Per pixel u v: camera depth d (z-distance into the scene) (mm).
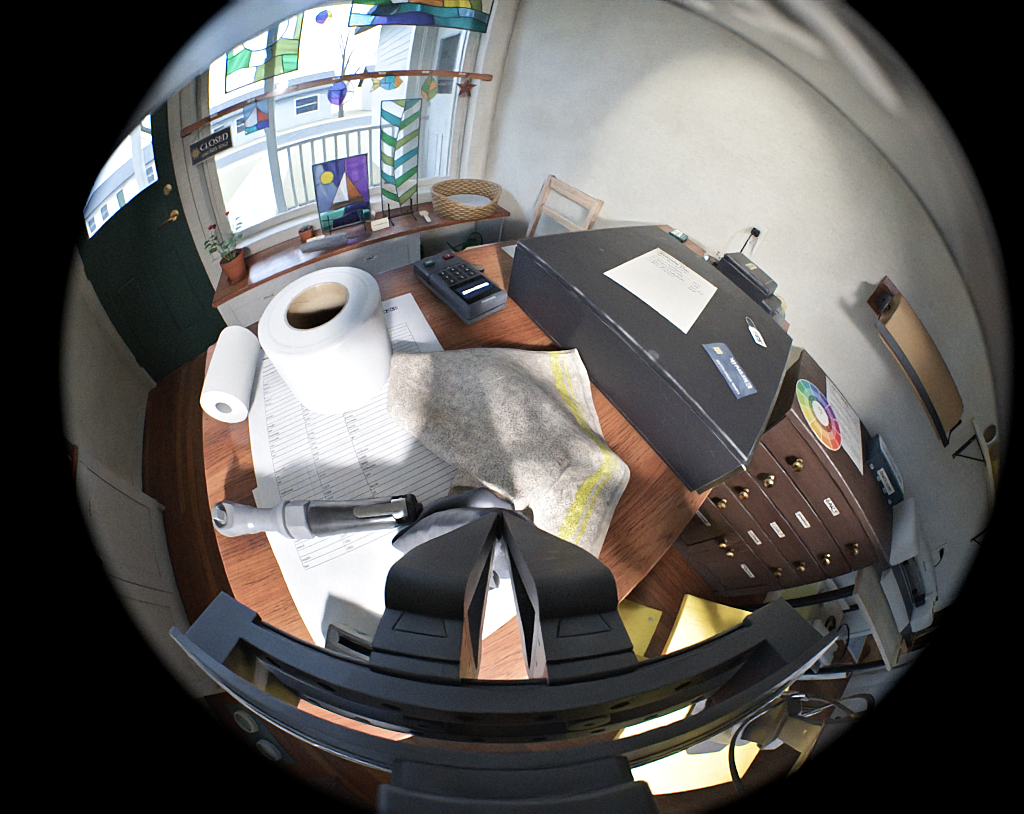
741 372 327
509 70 1144
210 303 976
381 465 275
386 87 871
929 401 277
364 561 209
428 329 408
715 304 428
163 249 531
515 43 993
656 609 908
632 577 251
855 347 577
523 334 441
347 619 165
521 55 1026
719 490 782
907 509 320
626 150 977
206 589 412
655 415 329
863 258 463
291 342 221
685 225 954
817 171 471
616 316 335
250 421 250
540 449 266
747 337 391
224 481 194
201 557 492
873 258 431
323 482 244
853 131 286
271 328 223
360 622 168
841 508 428
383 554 219
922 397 300
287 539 192
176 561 378
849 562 386
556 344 430
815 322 686
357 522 208
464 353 365
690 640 294
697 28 432
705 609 331
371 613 178
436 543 75
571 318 382
